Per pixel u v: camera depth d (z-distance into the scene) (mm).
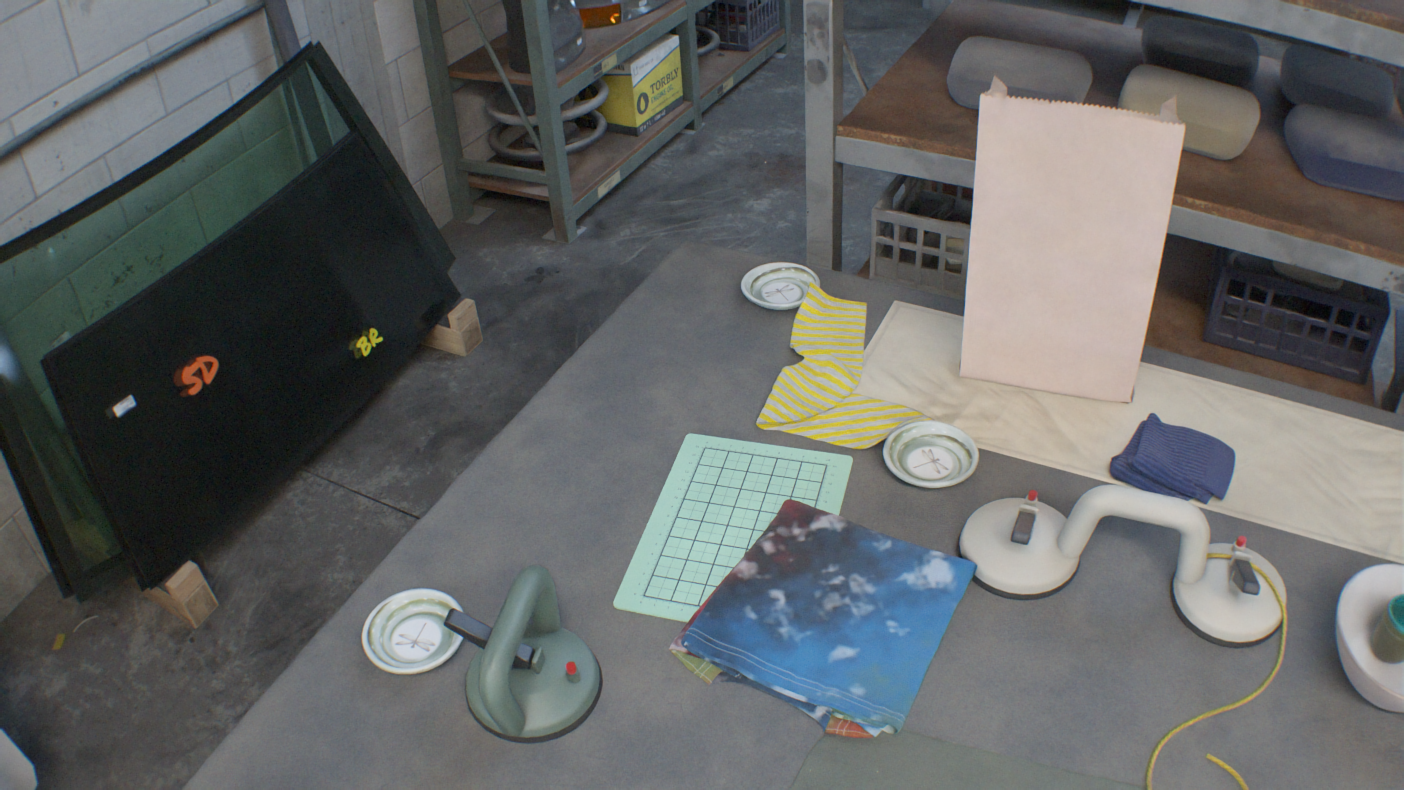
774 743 810
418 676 876
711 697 849
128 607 2046
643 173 3438
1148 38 1813
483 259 3072
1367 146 1425
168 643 1968
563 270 2994
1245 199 1456
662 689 858
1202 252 2001
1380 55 1177
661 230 3137
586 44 3068
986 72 1653
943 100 1750
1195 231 1484
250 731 827
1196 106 1531
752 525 997
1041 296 1043
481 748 816
